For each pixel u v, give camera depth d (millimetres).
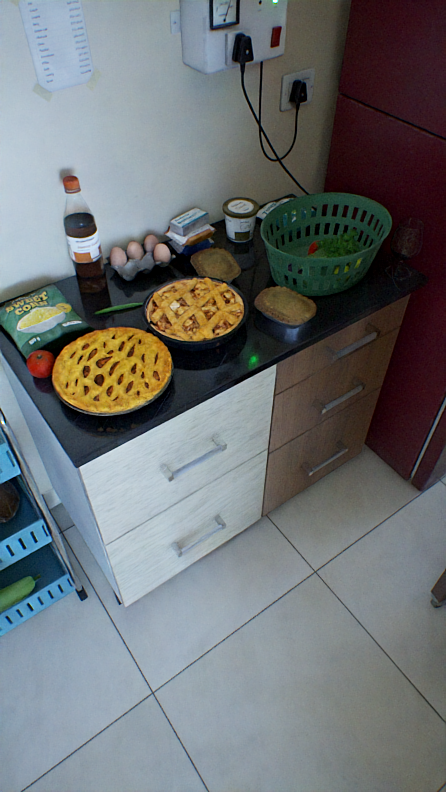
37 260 1316
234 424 1323
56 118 1145
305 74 1434
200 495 1442
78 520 1590
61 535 1856
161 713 1502
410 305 1576
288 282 1314
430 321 1541
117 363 1123
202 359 1190
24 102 1091
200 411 1204
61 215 1282
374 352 1531
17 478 1444
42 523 1335
